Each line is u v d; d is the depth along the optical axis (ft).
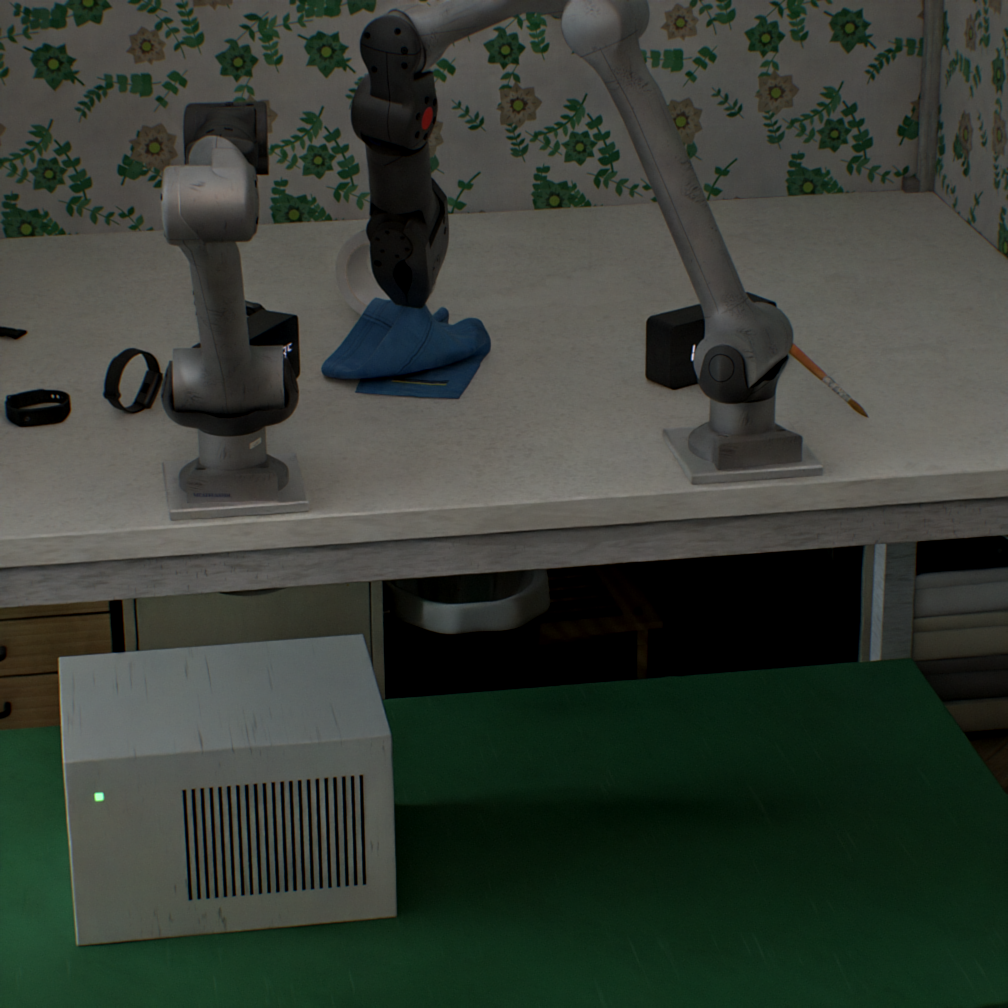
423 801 11.633
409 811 11.554
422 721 12.312
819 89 11.972
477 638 13.161
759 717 12.322
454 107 11.742
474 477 9.131
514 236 11.608
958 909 10.796
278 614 12.910
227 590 8.918
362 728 10.528
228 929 10.674
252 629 12.916
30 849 11.286
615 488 9.033
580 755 12.002
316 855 10.616
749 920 10.733
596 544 9.067
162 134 11.584
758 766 11.897
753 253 11.364
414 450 9.359
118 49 11.422
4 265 11.293
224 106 9.295
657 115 8.930
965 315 10.617
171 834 10.483
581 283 11.017
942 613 13.570
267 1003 10.220
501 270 11.181
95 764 10.324
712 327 9.028
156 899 10.576
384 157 9.411
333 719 10.599
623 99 8.921
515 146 11.848
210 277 8.081
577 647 14.810
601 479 9.106
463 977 10.373
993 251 11.364
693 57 11.828
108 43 11.407
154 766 10.366
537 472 9.167
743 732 12.190
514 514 8.944
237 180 7.745
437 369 10.080
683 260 9.059
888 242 11.489
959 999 10.209
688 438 9.261
